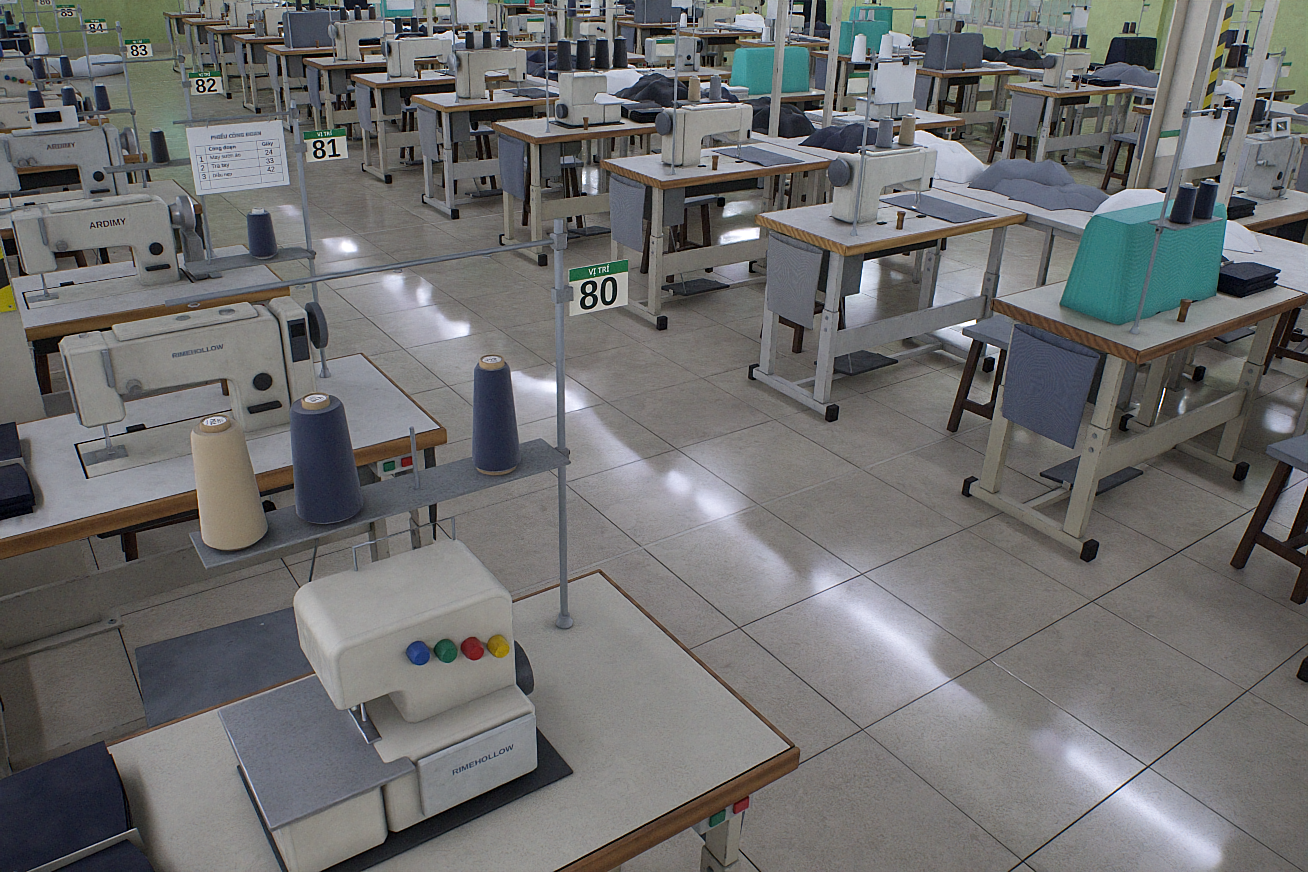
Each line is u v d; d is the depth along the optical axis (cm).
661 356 473.2
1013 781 239.8
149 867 114.8
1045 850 221.2
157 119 1000.7
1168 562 327.7
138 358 208.3
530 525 337.1
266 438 225.9
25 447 218.5
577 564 317.4
